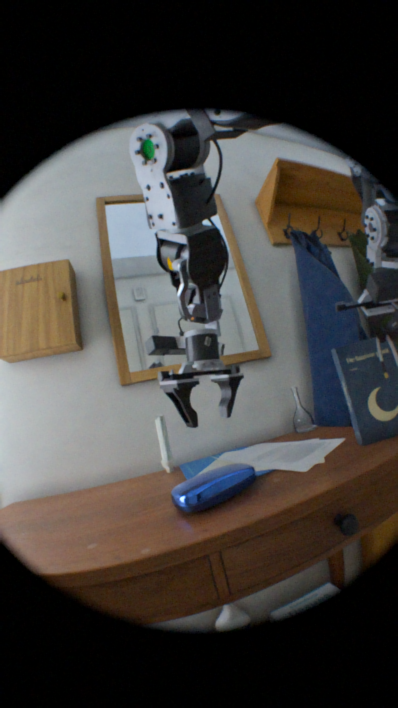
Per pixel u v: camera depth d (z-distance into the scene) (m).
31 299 0.645
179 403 0.348
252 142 1.149
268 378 0.827
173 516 0.336
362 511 0.341
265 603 0.650
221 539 0.257
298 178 0.888
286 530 0.311
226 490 0.347
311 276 0.819
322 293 0.785
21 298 0.639
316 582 0.697
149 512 0.370
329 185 0.939
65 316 0.656
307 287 0.831
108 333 0.746
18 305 0.633
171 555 0.243
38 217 0.784
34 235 0.766
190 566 0.276
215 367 0.362
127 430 0.694
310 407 0.837
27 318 0.631
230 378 0.384
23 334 0.619
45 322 0.640
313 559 0.310
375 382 0.439
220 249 0.297
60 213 0.806
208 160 1.028
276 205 1.017
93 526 0.347
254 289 0.899
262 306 0.889
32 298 0.646
